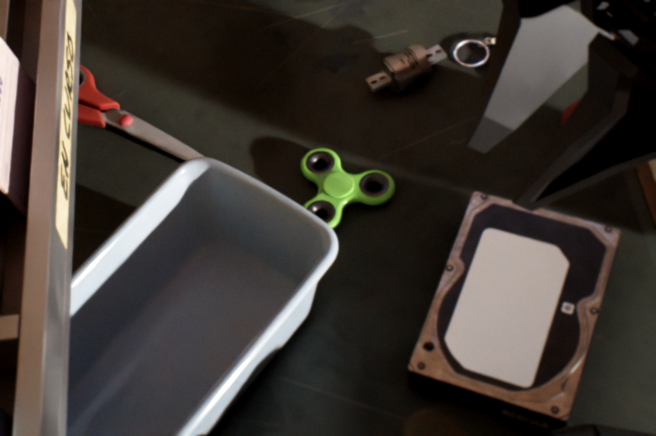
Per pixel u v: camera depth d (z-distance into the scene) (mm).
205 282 884
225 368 837
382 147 942
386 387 812
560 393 763
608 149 476
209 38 1046
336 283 869
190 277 889
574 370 772
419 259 872
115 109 1001
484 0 1027
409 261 872
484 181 908
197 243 900
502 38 513
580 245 829
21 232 605
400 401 804
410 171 924
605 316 822
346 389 815
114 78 1032
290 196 925
